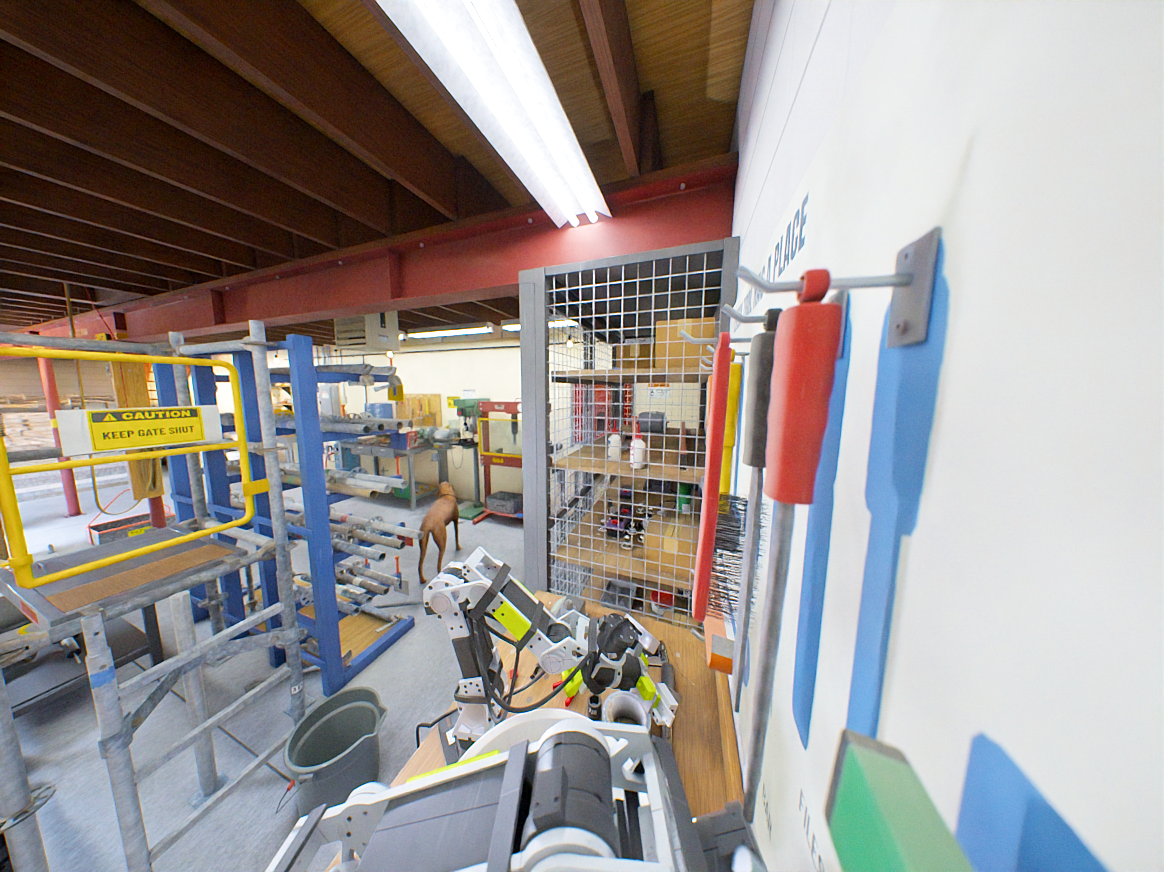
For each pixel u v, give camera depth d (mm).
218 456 1929
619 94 790
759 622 393
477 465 4201
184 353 1650
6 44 842
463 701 591
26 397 4919
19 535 928
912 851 81
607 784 207
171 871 1071
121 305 2728
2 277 2320
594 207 1195
